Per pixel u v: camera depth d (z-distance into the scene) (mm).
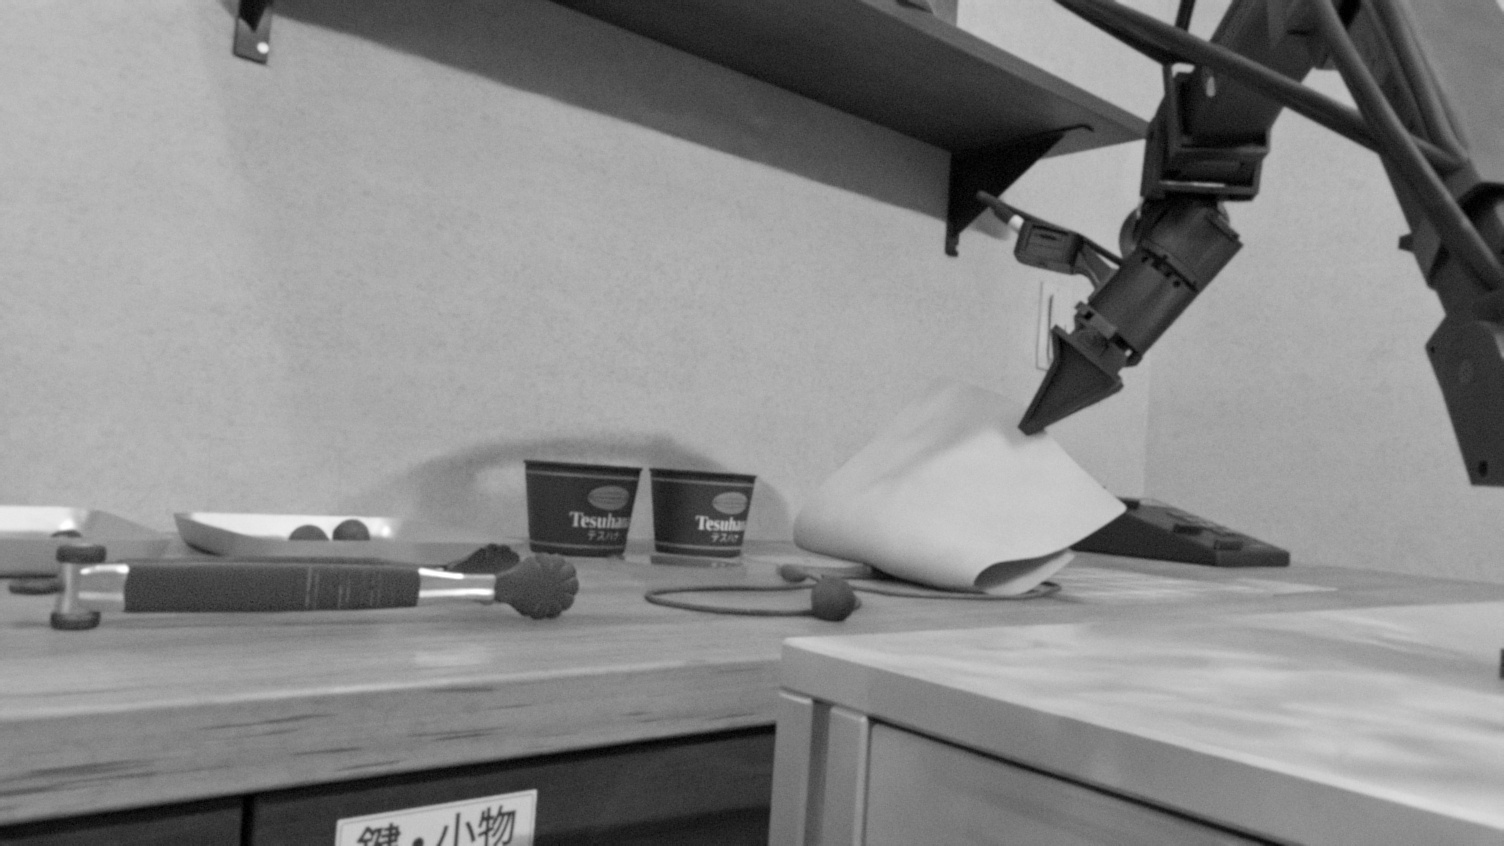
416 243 936
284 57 864
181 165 817
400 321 927
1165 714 268
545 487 832
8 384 748
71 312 772
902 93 1190
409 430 933
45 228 761
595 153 1051
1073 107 1197
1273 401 1567
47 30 761
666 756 427
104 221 784
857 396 1288
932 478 832
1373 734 261
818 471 1248
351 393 901
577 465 824
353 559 485
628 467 843
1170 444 1678
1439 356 423
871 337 1303
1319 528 1506
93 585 399
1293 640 435
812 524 874
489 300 980
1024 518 791
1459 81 452
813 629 529
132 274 796
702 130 1135
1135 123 1266
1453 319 415
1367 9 475
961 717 290
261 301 854
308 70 876
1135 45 733
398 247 925
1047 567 796
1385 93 488
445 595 471
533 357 1009
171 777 306
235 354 842
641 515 1090
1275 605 829
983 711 284
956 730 291
